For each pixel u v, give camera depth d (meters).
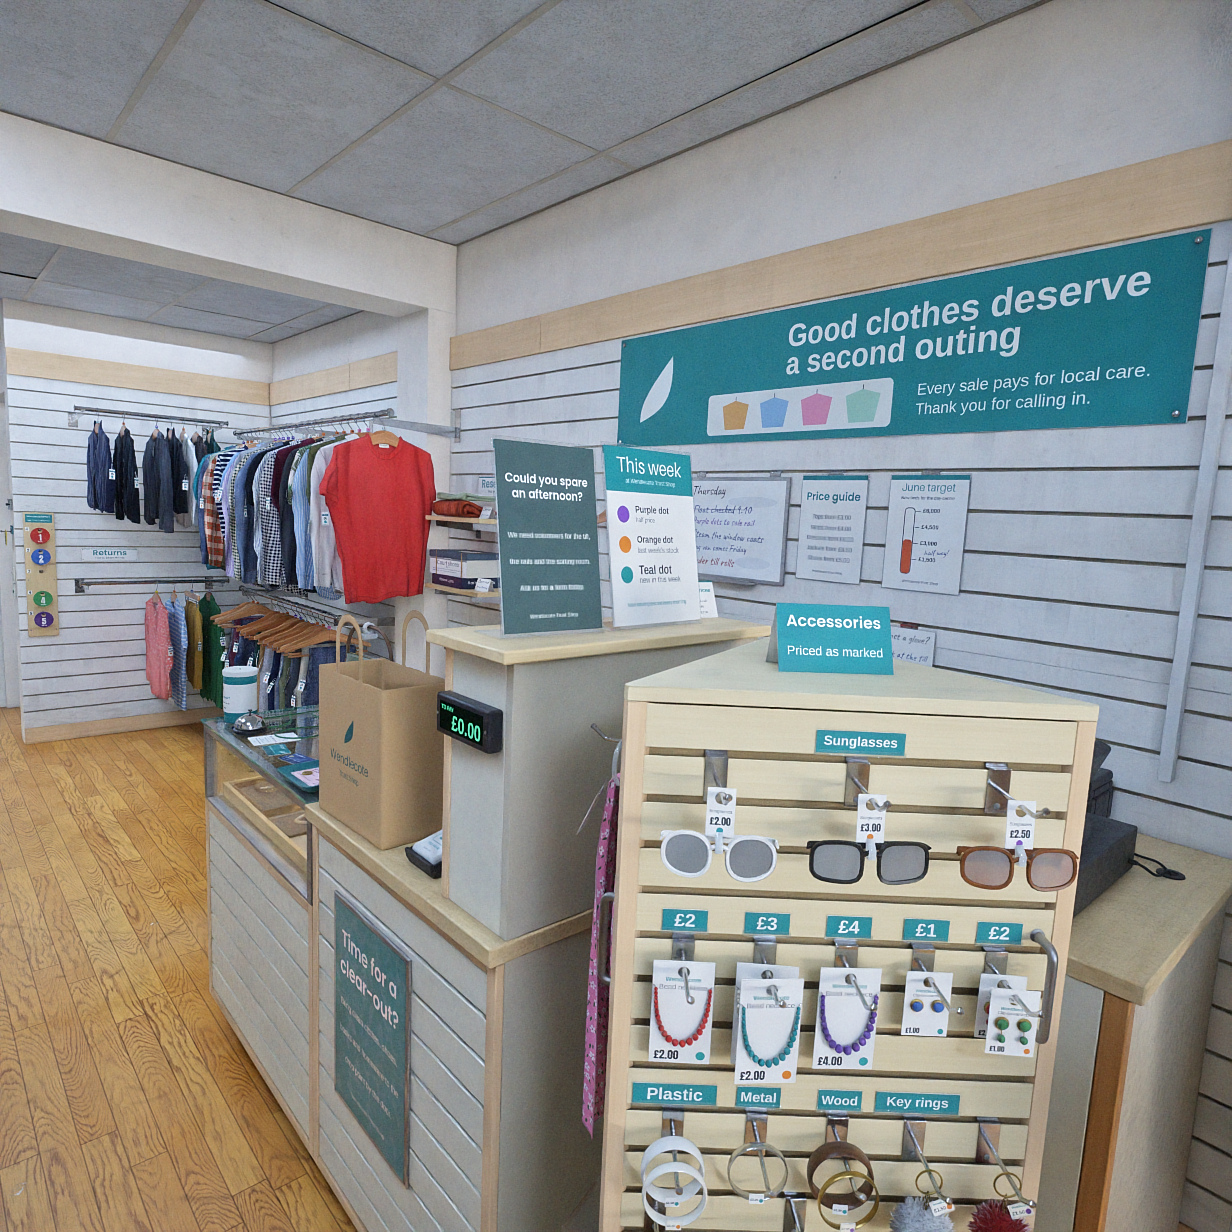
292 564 3.702
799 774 0.896
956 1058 0.942
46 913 2.916
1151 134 1.661
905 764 0.906
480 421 3.567
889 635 1.026
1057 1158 1.235
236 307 4.475
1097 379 1.738
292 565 3.703
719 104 2.302
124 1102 2.033
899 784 0.899
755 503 2.437
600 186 2.912
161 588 5.190
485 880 1.203
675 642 1.306
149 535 5.106
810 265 2.250
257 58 2.177
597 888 1.014
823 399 2.248
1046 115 1.807
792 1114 0.959
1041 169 1.821
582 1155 1.339
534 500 1.205
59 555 4.799
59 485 4.756
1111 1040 1.170
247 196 3.060
